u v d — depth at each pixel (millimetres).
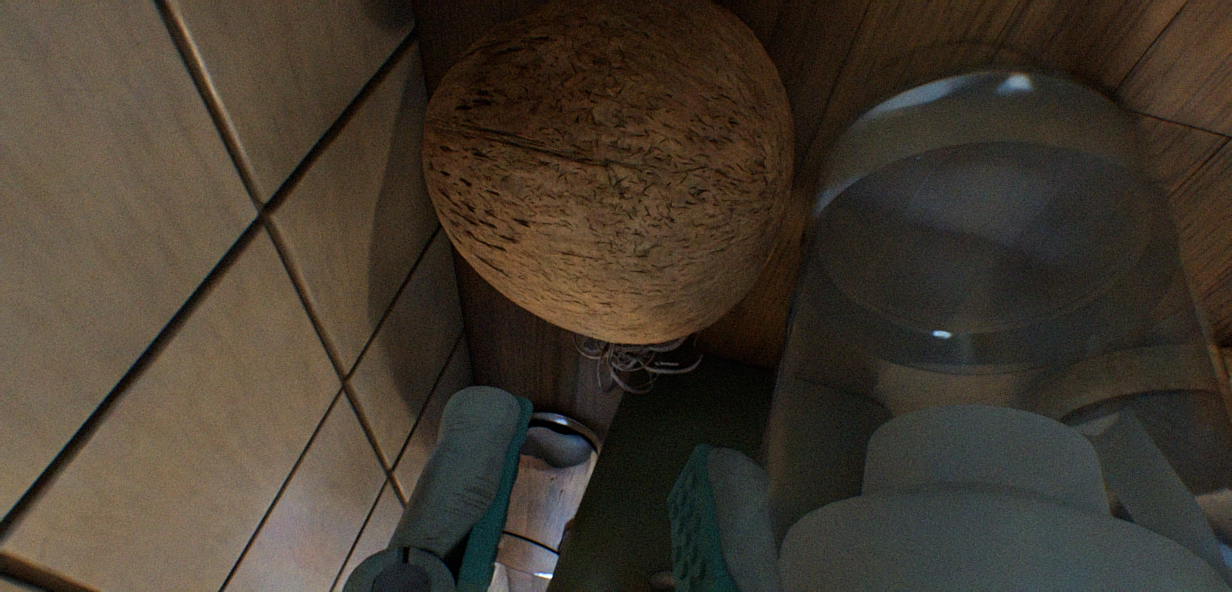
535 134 169
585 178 166
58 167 133
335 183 233
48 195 132
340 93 221
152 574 195
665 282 178
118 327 158
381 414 332
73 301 145
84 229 142
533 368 454
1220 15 188
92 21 131
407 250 307
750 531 102
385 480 362
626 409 363
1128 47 200
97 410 163
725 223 176
